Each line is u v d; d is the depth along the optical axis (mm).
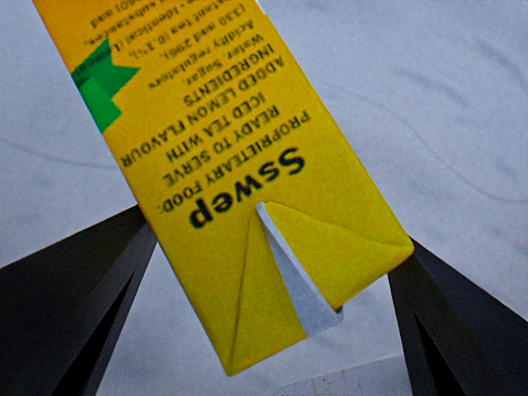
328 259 99
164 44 114
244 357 96
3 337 69
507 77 366
